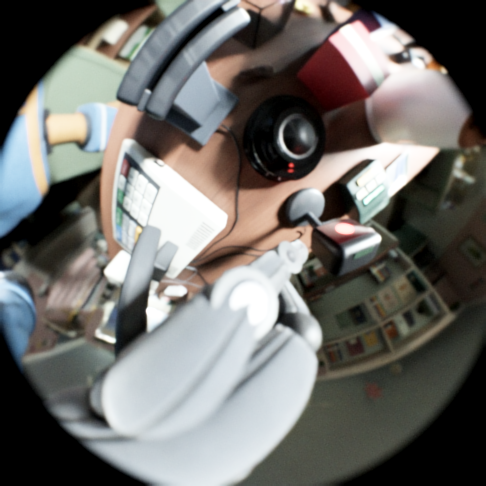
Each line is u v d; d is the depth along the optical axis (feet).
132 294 0.186
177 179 0.495
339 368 1.521
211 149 0.469
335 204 0.734
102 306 6.147
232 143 0.458
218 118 0.341
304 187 0.646
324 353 2.105
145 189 0.430
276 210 0.768
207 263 1.141
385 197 0.462
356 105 0.223
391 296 1.709
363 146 0.394
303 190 0.625
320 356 4.897
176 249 0.663
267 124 0.328
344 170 0.538
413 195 2.529
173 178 0.469
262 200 0.709
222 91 0.249
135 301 0.183
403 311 1.085
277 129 0.297
